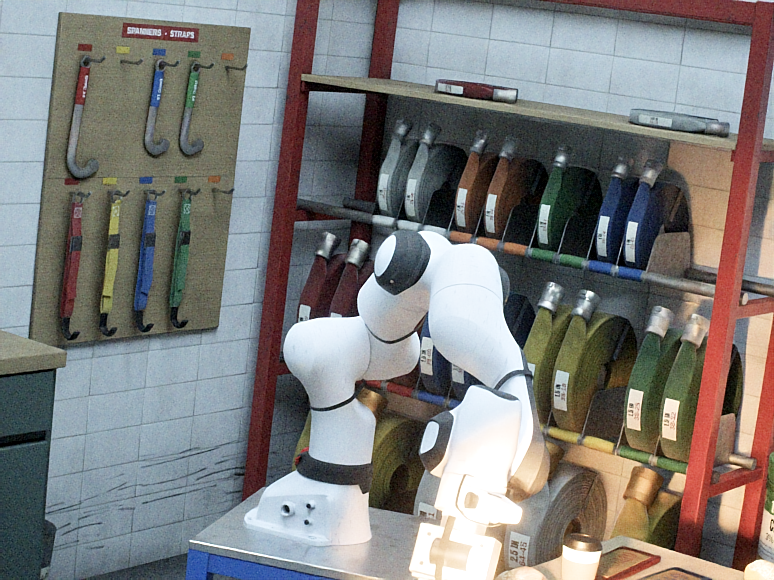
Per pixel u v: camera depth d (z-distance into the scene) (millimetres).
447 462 2333
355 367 2932
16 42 4356
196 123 4919
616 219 4621
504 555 4803
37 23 4399
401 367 2991
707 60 4830
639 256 4577
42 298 4571
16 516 3931
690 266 4899
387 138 5515
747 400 4813
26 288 4545
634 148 4987
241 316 5270
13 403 3860
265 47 5123
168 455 5124
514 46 5211
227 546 2889
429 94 4833
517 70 5210
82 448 4826
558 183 4724
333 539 2964
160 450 5089
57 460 4755
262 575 2874
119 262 4778
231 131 5044
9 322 4519
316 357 2889
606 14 5016
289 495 2987
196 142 4912
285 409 5528
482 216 4890
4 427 3851
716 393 4353
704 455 4381
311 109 5349
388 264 2659
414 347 2993
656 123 4469
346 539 2975
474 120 5313
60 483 4780
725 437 4643
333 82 5035
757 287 4614
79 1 4499
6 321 4510
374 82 5092
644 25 4943
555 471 4855
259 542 2931
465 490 2261
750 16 4244
